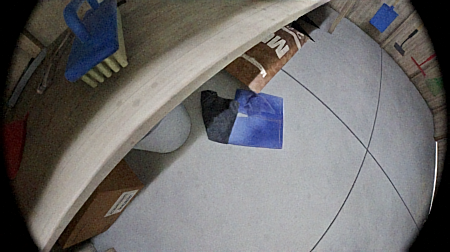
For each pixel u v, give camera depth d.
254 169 0.498
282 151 0.519
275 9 0.156
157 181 0.480
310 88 0.621
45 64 0.125
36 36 0.143
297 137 0.537
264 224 0.427
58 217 0.064
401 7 0.423
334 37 0.803
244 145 0.526
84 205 0.231
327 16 0.935
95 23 0.097
